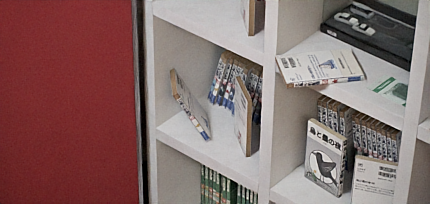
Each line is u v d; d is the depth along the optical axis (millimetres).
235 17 2707
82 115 2793
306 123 2802
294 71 2501
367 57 2575
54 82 2679
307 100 2760
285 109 2691
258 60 2605
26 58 2586
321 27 2650
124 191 3030
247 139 2850
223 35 2645
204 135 2917
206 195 3274
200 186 3272
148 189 3127
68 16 2614
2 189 2723
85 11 2642
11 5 2486
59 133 2768
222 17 2707
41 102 2680
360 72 2501
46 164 2786
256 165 2858
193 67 3007
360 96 2451
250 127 2830
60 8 2586
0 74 2555
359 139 2758
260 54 2591
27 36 2558
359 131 2746
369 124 2720
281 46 2563
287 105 2691
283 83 2635
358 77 2491
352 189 2660
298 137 2798
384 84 2486
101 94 2804
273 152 2727
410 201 2508
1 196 2731
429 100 2368
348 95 2466
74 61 2692
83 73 2730
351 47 2607
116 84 2824
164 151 3054
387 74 2520
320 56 2551
